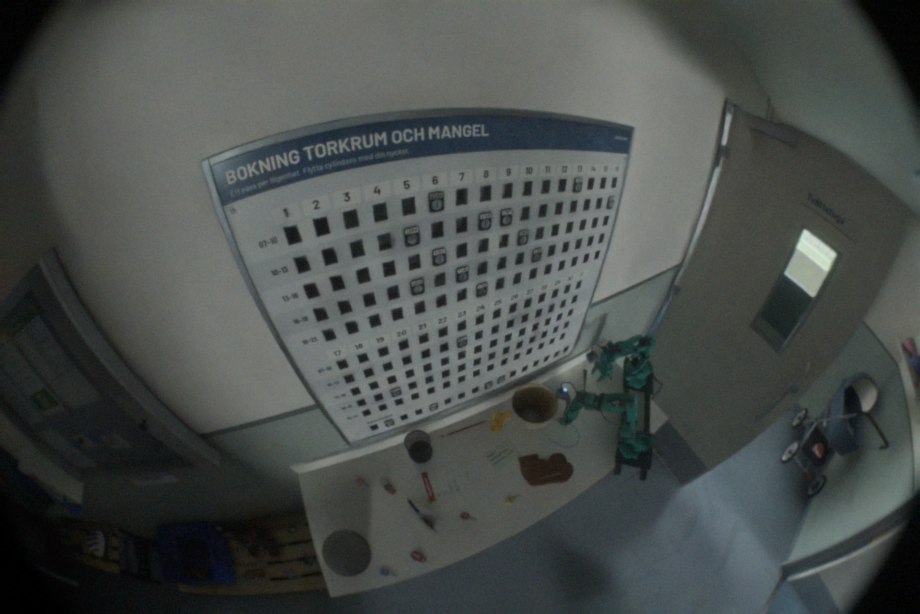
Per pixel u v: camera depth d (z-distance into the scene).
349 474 0.793
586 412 0.960
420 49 0.307
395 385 0.648
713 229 0.955
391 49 0.293
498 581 1.043
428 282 0.515
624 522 1.212
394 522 0.679
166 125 0.202
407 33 0.284
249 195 0.297
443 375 0.716
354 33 0.257
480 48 0.334
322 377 0.536
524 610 0.885
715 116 0.651
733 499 1.071
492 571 1.094
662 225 0.863
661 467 1.445
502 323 0.681
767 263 0.722
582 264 0.688
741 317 0.896
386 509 0.711
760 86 0.674
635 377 1.011
